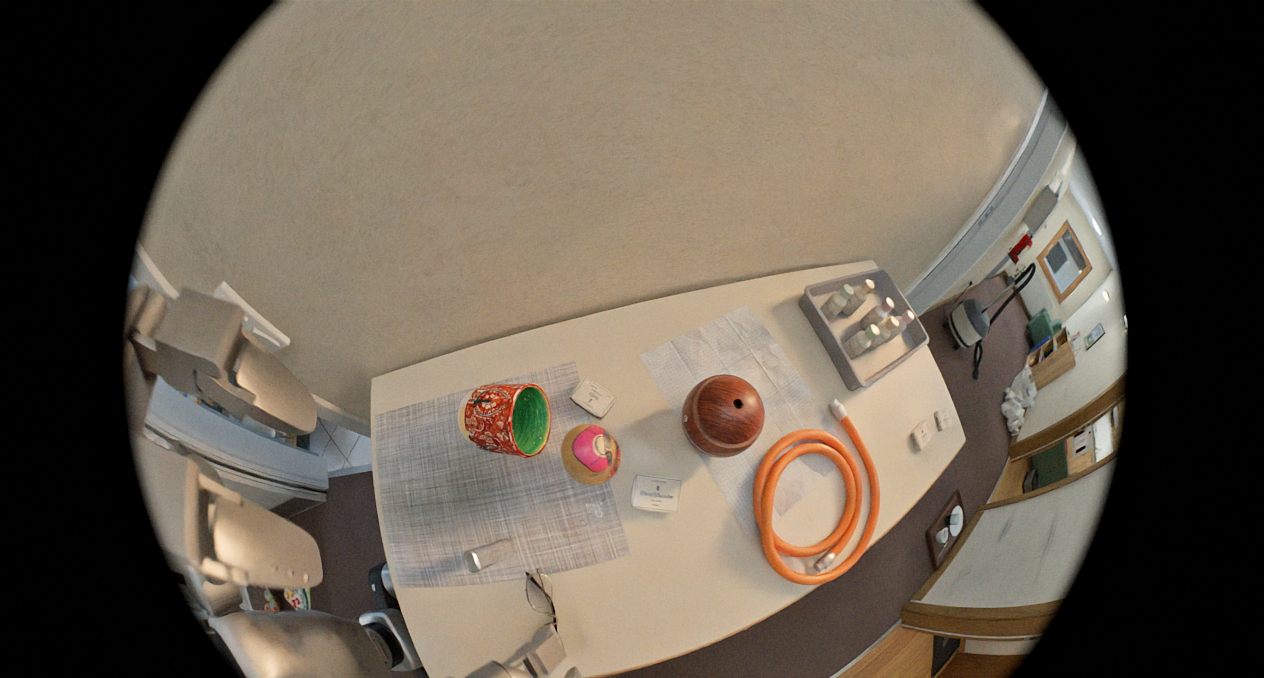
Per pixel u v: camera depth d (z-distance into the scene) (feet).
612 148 0.795
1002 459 3.501
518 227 0.959
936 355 4.811
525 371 1.375
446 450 1.186
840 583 2.985
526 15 0.360
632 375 1.384
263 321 0.661
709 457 1.228
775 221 1.300
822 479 1.175
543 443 1.144
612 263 1.285
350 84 0.303
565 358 1.410
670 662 2.616
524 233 0.992
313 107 0.281
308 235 0.573
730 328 1.511
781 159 0.953
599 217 1.037
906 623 2.262
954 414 1.306
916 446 1.207
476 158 0.679
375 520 3.185
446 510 1.069
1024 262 5.926
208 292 0.353
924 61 0.371
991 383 4.532
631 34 0.470
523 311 1.380
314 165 0.417
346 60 0.238
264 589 1.711
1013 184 1.495
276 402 0.185
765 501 1.064
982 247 2.896
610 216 1.048
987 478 3.367
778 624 2.797
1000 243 2.946
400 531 0.996
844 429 1.283
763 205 1.182
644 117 0.719
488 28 0.359
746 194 1.103
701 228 1.235
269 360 0.188
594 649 0.850
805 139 0.866
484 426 0.979
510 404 0.967
